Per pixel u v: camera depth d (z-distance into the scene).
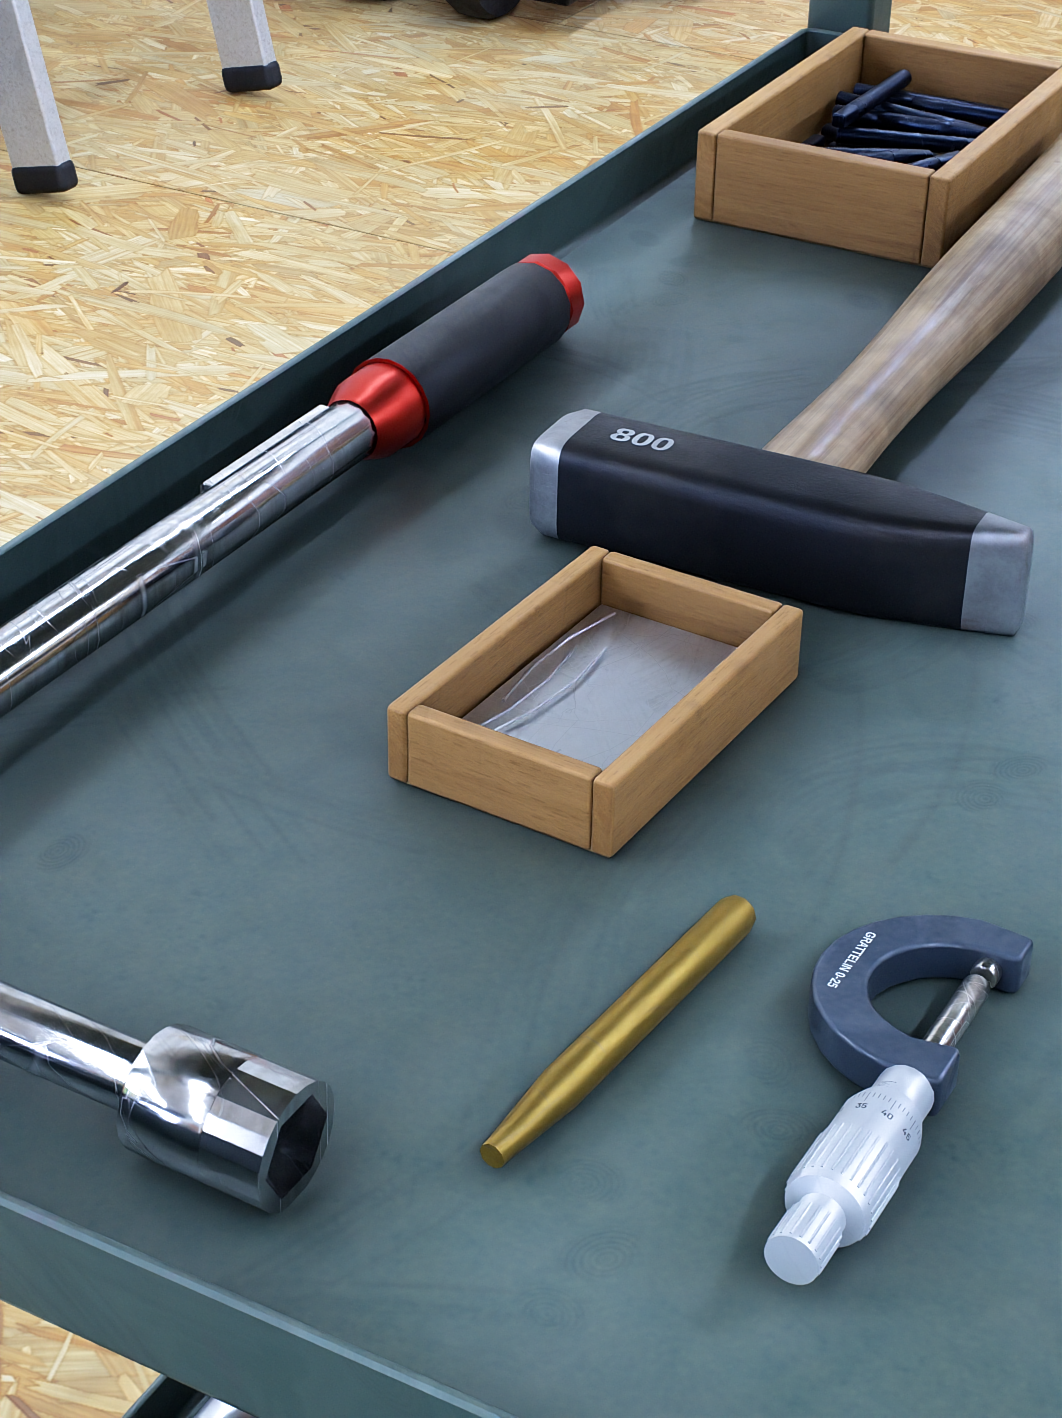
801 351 0.856
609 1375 0.466
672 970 0.553
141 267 2.330
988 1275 0.489
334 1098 0.530
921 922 0.568
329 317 2.239
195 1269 0.488
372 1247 0.493
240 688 0.668
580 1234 0.497
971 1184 0.511
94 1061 0.508
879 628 0.699
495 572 0.723
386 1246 0.494
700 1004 0.558
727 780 0.634
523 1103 0.517
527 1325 0.476
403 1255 0.492
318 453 0.737
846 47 1.029
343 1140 0.519
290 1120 0.509
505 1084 0.535
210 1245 0.493
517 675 0.658
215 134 2.636
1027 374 0.843
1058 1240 0.498
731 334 0.867
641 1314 0.479
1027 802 0.628
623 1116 0.527
